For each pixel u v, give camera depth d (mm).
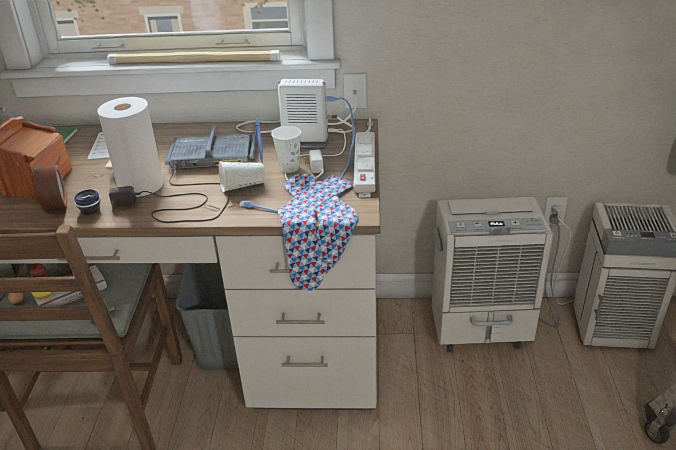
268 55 1971
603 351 2223
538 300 2093
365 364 1859
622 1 1848
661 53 1928
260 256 1654
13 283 1530
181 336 2368
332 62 1956
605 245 2007
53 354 1716
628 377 2122
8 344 1736
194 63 1997
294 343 1823
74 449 1974
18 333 1728
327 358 1851
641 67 1956
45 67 2035
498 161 2160
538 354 2226
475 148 2137
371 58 1979
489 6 1875
